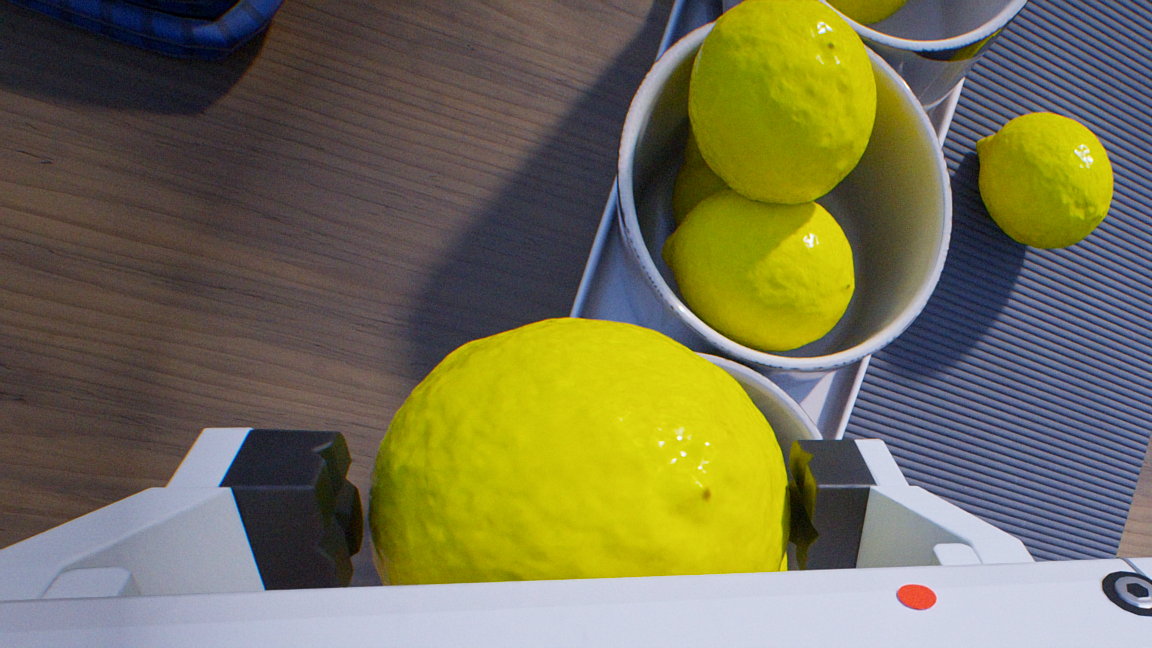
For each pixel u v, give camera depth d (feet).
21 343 1.080
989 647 0.285
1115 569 0.341
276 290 1.163
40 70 1.047
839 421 1.388
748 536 0.389
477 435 0.346
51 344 1.090
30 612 0.224
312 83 1.142
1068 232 1.366
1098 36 1.510
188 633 0.226
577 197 1.274
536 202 1.256
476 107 1.212
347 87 1.156
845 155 0.914
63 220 1.076
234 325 1.153
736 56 0.841
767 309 1.002
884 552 0.423
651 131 1.033
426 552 0.354
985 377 1.534
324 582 0.361
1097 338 1.602
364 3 1.149
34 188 1.062
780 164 0.892
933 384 1.502
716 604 0.276
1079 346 1.591
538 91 1.235
